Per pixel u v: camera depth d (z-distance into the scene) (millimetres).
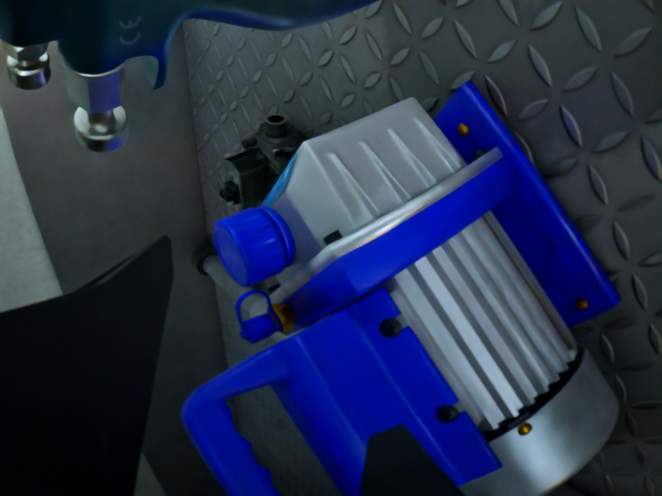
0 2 103
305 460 686
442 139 286
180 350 834
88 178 676
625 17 214
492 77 298
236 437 182
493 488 153
